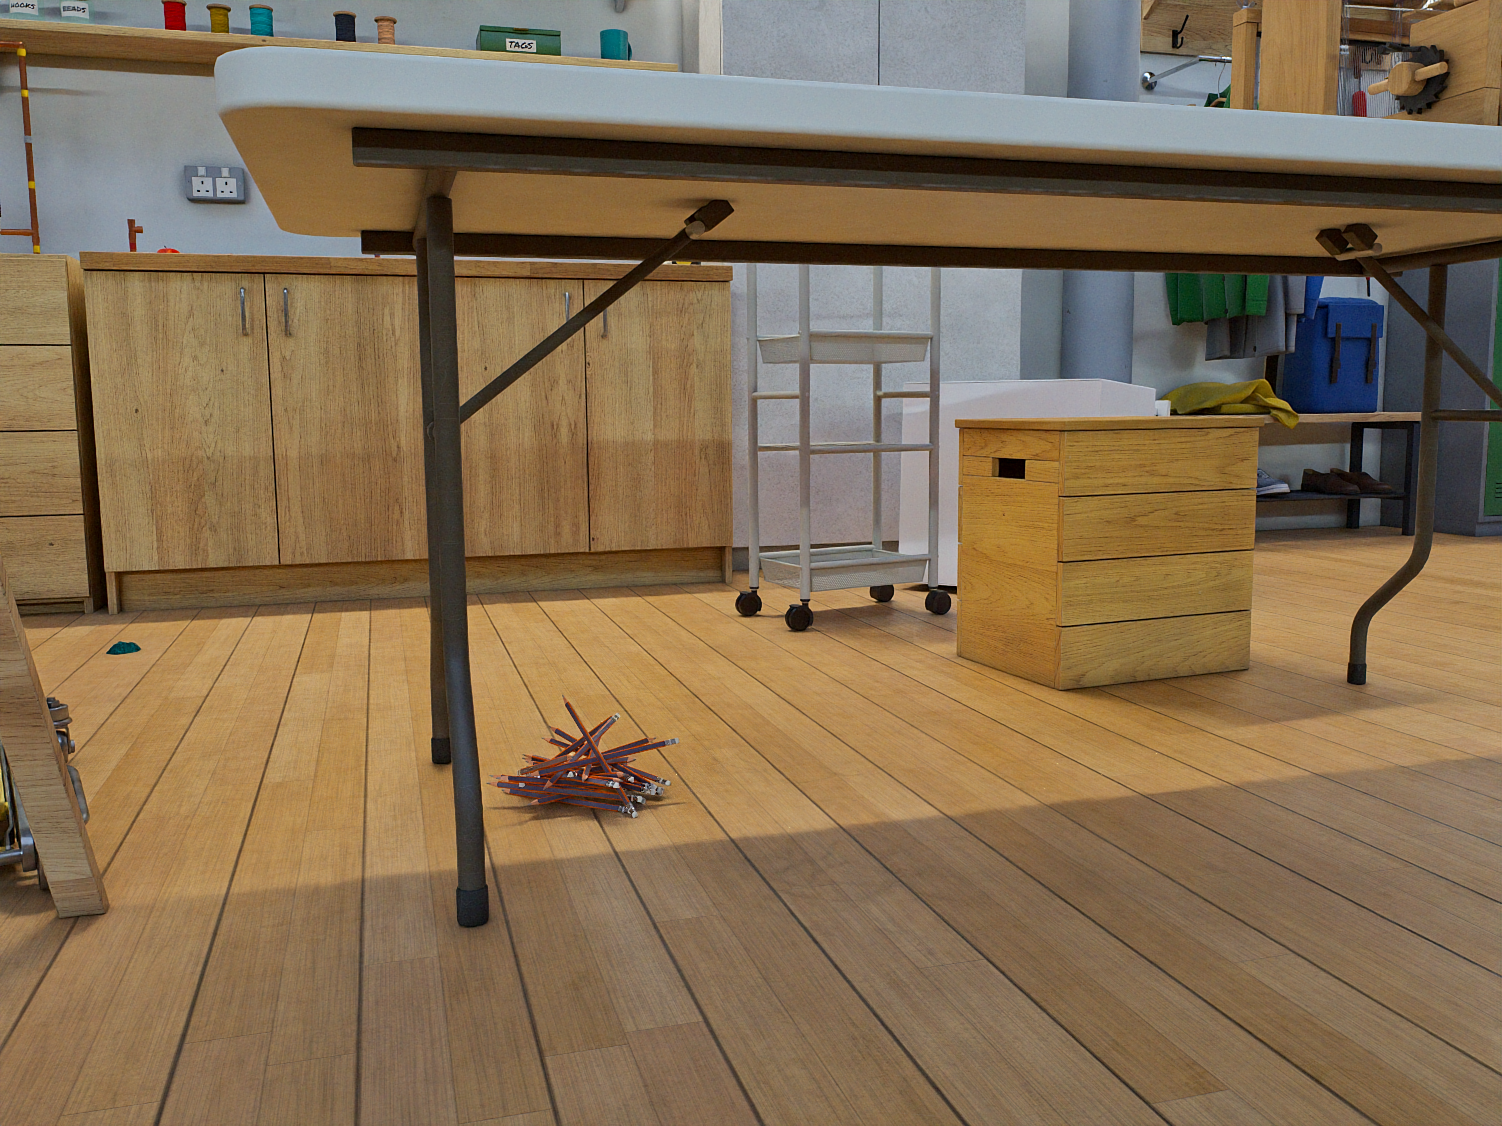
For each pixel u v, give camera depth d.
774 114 1.046
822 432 3.556
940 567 3.117
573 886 1.242
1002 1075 0.887
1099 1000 0.996
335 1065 0.909
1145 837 1.366
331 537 3.016
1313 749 1.702
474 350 3.059
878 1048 0.925
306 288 2.937
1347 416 4.183
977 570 2.268
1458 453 4.317
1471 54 1.317
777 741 1.768
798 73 3.419
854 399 3.572
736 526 3.517
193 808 1.496
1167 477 2.094
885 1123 0.829
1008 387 2.990
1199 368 4.398
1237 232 1.704
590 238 1.683
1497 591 3.067
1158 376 4.356
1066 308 3.988
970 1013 0.977
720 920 1.157
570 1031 0.955
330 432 2.988
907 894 1.214
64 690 2.132
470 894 1.142
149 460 2.885
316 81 0.945
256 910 1.190
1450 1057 0.905
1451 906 1.173
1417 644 2.419
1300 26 1.554
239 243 3.491
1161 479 2.089
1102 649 2.081
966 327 3.643
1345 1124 0.823
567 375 3.129
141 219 3.416
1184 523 2.118
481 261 3.021
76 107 3.342
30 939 1.130
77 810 1.162
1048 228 1.647
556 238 1.670
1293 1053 0.913
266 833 1.406
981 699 2.006
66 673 2.270
